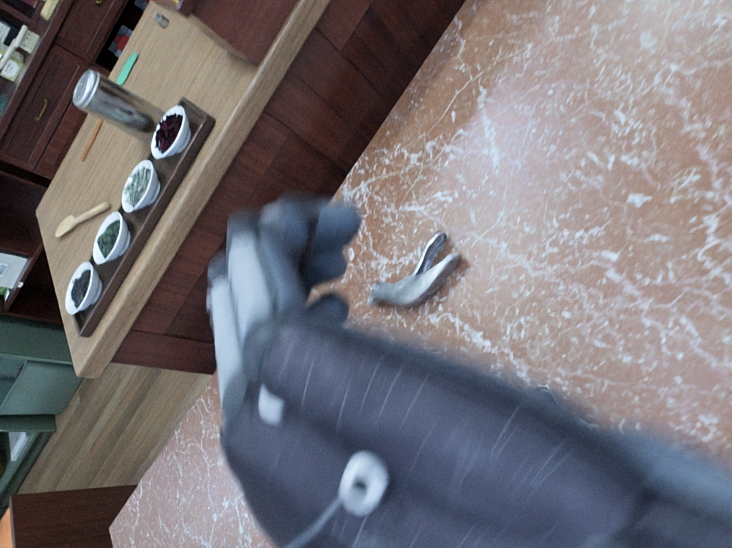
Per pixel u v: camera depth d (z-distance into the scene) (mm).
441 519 56
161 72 883
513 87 609
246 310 73
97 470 2380
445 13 822
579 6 583
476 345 538
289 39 650
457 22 706
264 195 798
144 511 839
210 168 681
